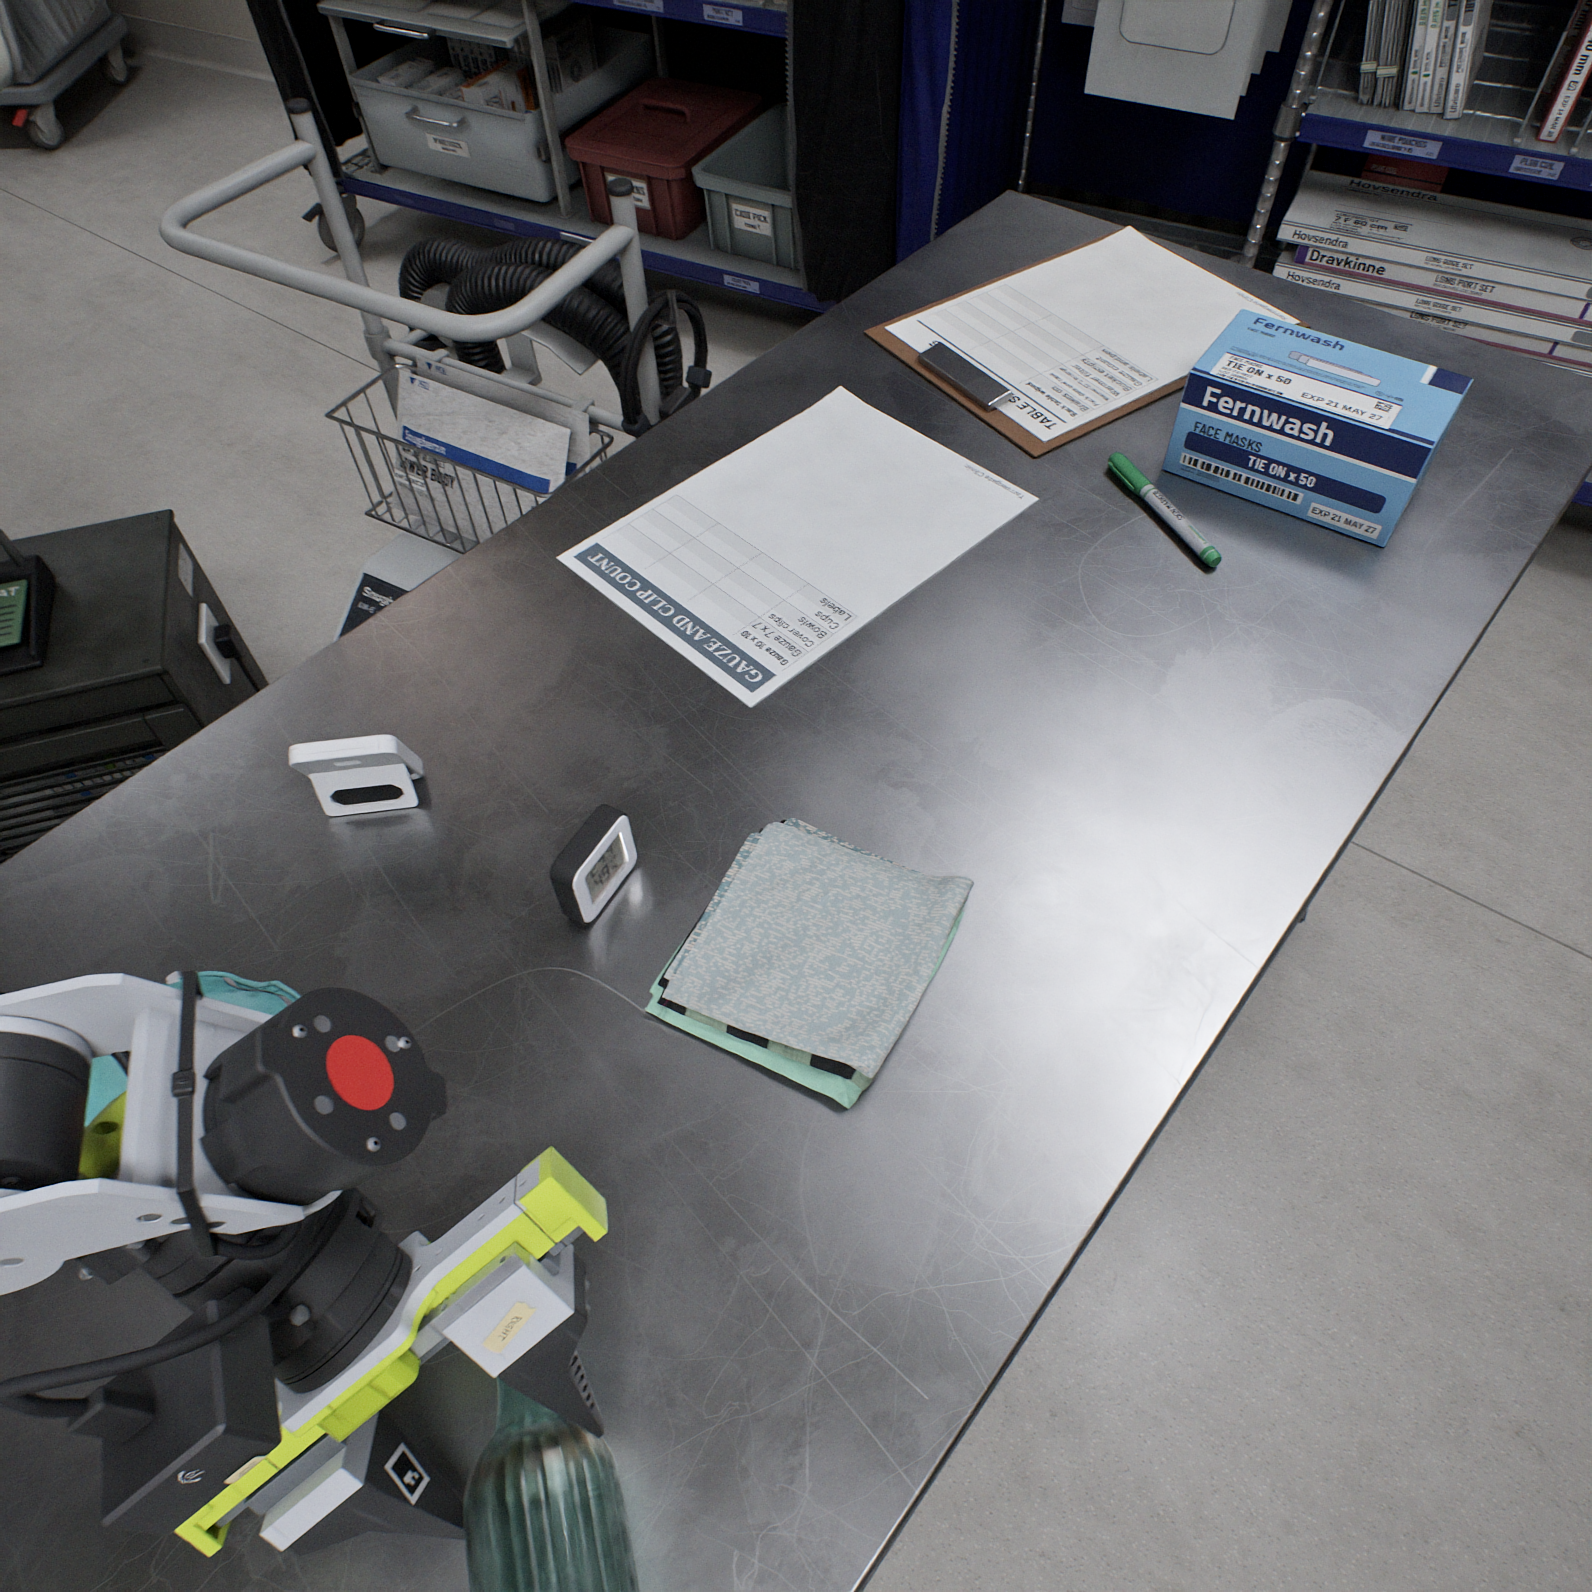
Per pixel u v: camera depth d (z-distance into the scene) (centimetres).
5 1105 32.5
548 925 63.0
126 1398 30.7
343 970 61.6
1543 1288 130.0
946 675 74.0
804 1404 47.9
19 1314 51.0
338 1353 38.4
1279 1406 123.3
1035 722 71.2
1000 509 84.1
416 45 269.4
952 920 60.2
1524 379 92.8
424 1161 54.9
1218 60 177.5
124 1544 45.5
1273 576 79.0
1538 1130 141.3
